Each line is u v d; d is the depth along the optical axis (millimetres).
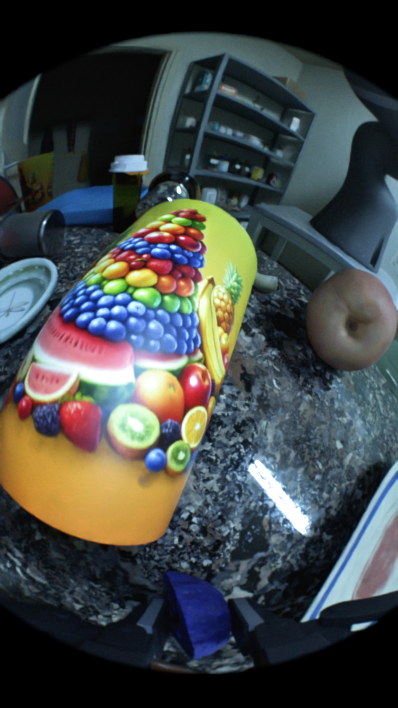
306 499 86
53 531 51
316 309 120
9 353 96
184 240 60
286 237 367
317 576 51
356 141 160
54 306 124
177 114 689
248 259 85
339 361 114
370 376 155
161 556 59
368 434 118
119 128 1429
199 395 51
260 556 64
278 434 107
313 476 95
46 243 134
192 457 51
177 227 63
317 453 104
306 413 119
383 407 137
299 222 367
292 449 103
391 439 118
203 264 60
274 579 54
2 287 110
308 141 931
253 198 1819
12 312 103
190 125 765
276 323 161
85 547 52
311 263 1728
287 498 86
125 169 131
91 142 1422
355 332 107
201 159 1174
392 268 714
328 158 928
